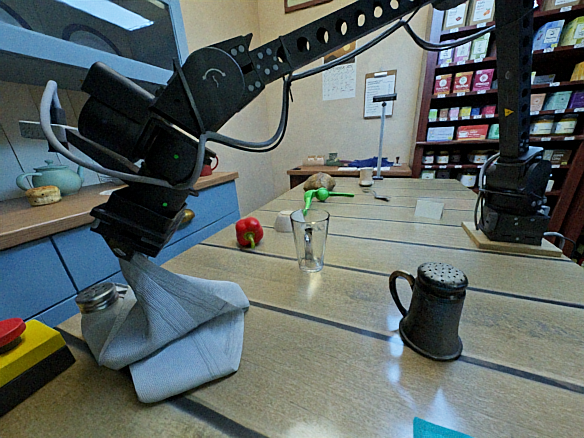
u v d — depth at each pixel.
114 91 0.201
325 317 0.340
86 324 0.266
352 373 0.258
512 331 0.300
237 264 0.499
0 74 0.594
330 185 1.076
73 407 0.239
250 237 0.554
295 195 1.071
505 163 0.452
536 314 0.325
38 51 0.508
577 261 1.442
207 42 1.369
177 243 0.755
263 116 2.061
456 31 1.268
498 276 0.412
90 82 0.194
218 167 1.552
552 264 0.438
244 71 0.261
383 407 0.225
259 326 0.330
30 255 0.435
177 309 0.284
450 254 0.493
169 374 0.248
